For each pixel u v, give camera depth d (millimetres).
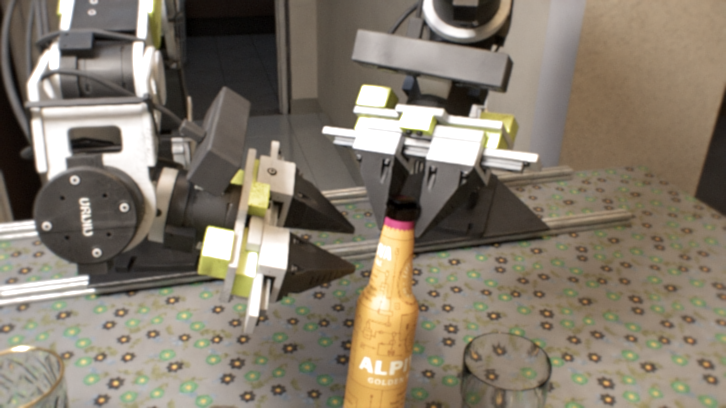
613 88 1304
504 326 822
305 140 3601
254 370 744
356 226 1038
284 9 3783
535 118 1428
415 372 745
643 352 783
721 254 983
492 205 1052
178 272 868
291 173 568
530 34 1412
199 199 505
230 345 781
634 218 1078
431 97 564
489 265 945
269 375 737
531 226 994
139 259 876
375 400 574
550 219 1027
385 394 573
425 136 563
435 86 554
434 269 933
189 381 727
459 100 567
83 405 693
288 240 508
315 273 512
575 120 1317
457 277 916
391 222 550
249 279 484
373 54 531
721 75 1353
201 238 510
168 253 890
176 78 762
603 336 808
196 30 5615
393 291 557
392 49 526
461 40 553
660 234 1033
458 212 1008
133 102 448
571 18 1258
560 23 1296
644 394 722
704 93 1363
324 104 3754
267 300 479
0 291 835
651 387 731
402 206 542
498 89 508
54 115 451
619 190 1169
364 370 571
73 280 862
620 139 1364
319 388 720
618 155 1381
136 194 445
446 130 553
